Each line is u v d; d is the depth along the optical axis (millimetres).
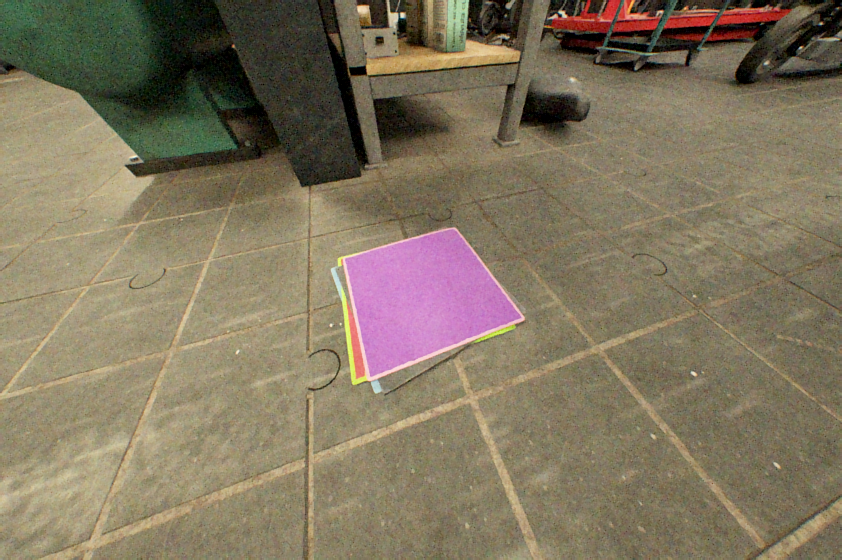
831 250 368
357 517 188
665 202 464
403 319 300
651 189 497
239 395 249
